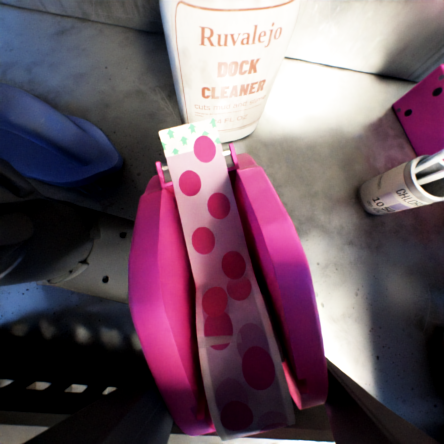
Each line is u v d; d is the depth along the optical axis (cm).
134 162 18.4
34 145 14.1
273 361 5.4
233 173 8.2
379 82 24.5
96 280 14.9
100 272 15.1
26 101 10.4
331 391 6.2
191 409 5.5
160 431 5.7
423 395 16.9
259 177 6.7
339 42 21.4
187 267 8.1
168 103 20.3
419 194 15.0
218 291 6.8
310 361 5.3
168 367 5.1
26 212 9.1
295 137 21.2
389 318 18.1
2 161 9.4
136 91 20.1
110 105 19.4
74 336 14.9
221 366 5.4
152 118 19.7
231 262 7.3
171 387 5.2
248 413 5.3
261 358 5.4
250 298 6.4
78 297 15.5
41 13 20.8
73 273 14.1
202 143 7.7
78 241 13.4
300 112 22.0
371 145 22.2
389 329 17.8
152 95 20.2
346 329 17.4
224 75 12.1
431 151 21.1
